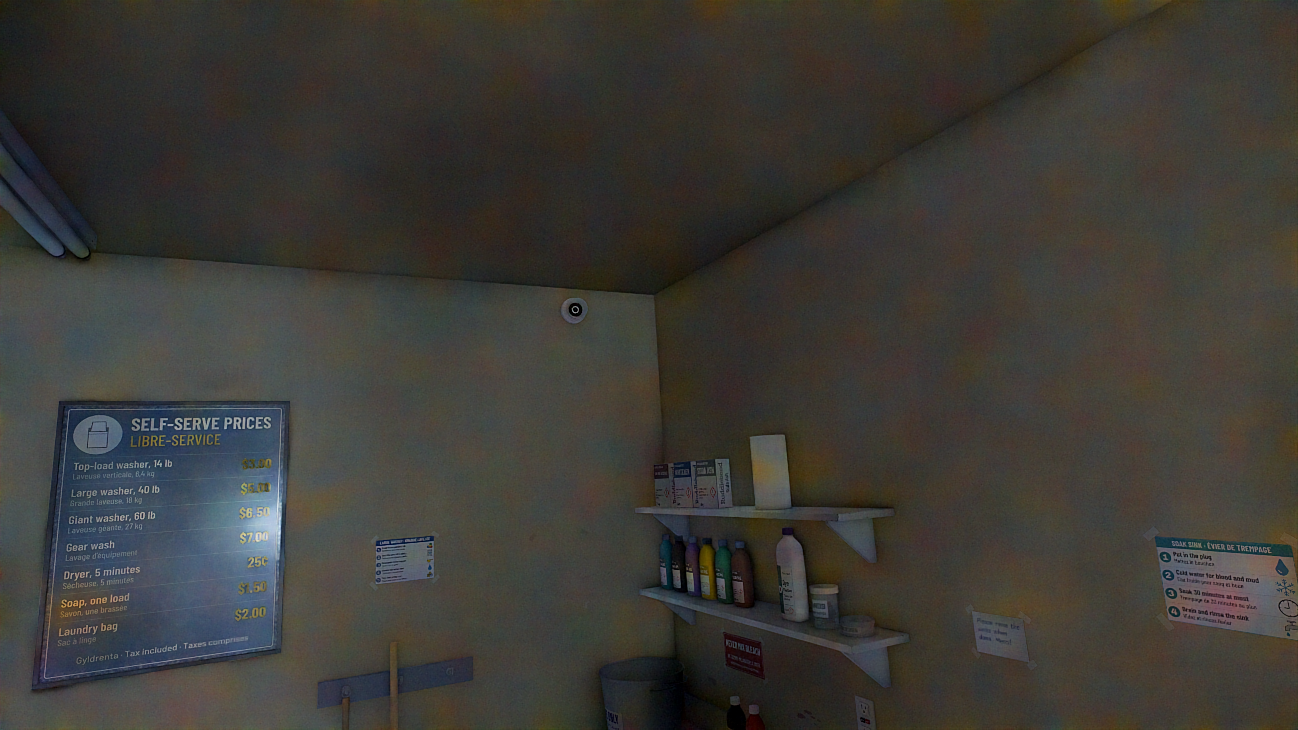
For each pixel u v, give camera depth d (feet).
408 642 7.916
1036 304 4.909
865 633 5.794
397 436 8.276
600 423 9.502
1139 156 4.329
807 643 6.989
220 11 3.804
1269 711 3.676
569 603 8.843
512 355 9.113
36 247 7.025
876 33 4.341
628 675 8.509
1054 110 4.832
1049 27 4.384
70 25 3.844
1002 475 5.108
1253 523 3.761
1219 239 3.938
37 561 6.596
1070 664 4.622
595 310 9.790
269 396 7.742
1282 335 3.672
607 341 9.785
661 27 4.160
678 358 9.550
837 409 6.696
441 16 3.949
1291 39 3.674
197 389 7.444
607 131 5.365
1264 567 3.711
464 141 5.389
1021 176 5.041
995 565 5.138
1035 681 4.836
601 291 9.890
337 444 7.964
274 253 7.598
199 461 7.315
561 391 9.331
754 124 5.391
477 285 9.074
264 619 7.315
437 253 7.908
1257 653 3.729
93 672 6.616
